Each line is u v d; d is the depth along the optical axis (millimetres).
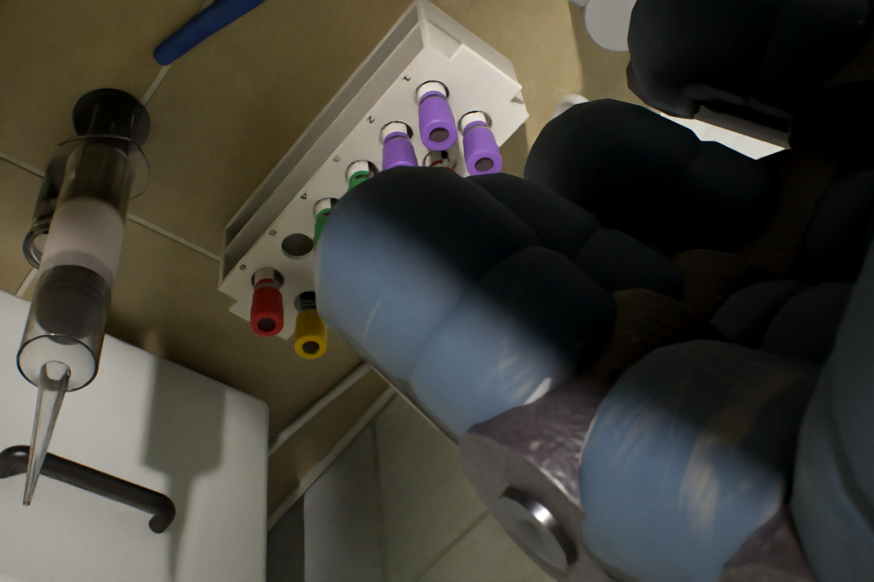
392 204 53
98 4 527
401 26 546
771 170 79
